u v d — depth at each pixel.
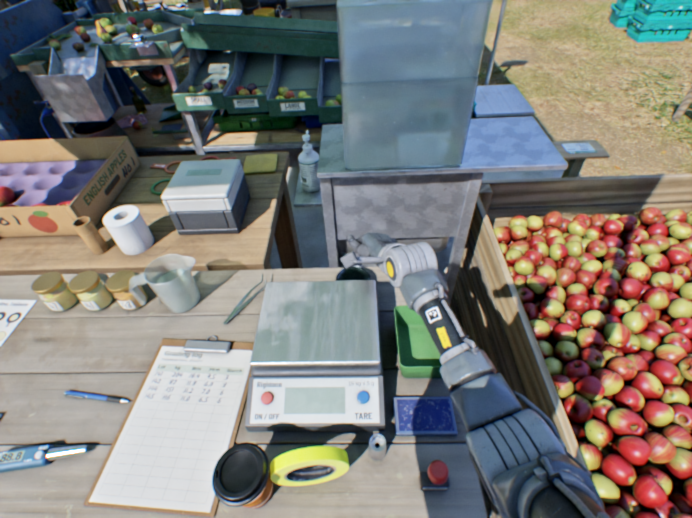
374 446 0.640
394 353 0.798
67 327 0.887
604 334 1.070
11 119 2.478
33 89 2.652
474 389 0.480
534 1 6.008
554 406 0.834
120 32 2.728
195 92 2.478
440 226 1.124
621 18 4.800
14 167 1.373
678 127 3.079
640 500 0.805
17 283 0.995
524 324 0.983
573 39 4.680
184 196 0.996
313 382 0.691
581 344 1.073
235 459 0.560
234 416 0.716
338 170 0.942
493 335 1.206
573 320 1.129
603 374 0.973
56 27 2.870
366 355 0.688
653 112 3.289
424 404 0.706
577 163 1.449
